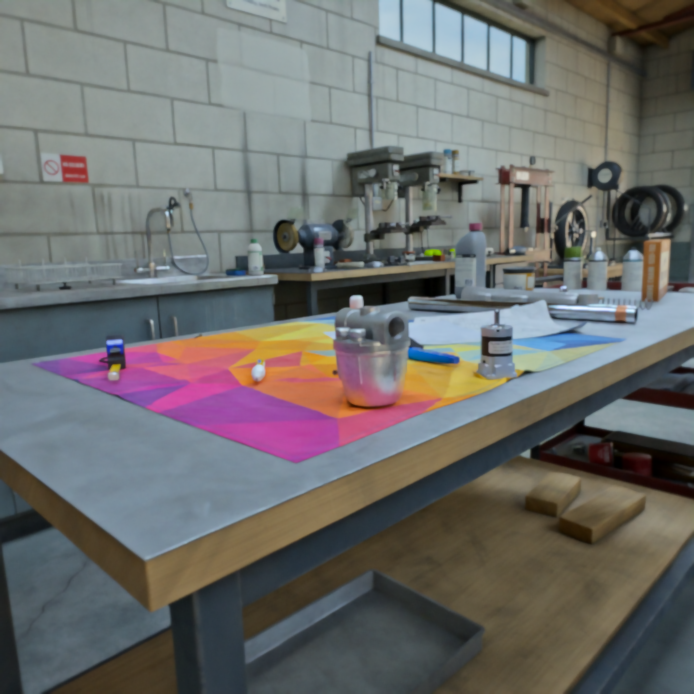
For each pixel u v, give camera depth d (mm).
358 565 1440
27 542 2140
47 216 2623
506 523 1624
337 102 3782
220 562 396
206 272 3198
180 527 393
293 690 1040
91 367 936
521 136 5438
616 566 1396
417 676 1063
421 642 1152
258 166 3398
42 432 611
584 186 6491
